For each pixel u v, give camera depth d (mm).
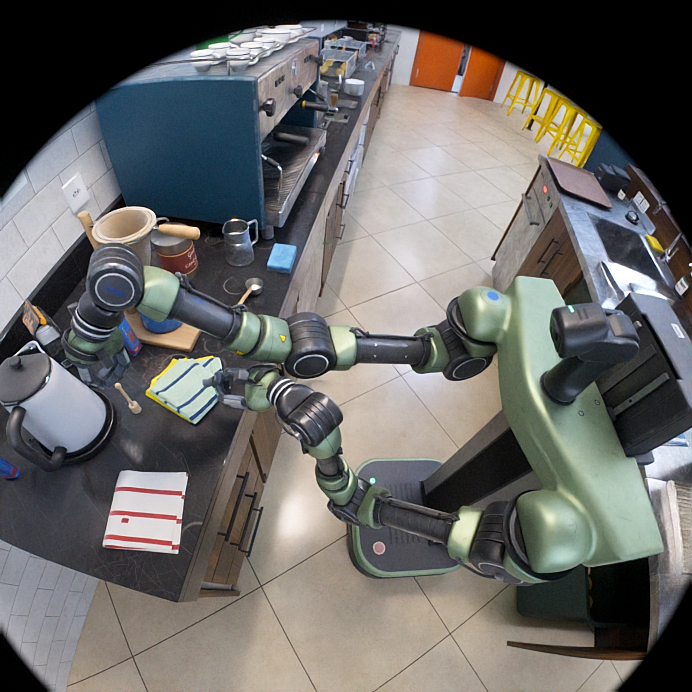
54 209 797
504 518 519
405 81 4733
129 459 716
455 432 1871
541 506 477
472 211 2972
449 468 1179
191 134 788
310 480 1674
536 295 652
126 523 645
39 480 672
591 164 3260
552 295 659
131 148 832
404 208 2872
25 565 936
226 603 1390
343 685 1282
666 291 1261
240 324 566
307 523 1577
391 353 715
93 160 869
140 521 654
